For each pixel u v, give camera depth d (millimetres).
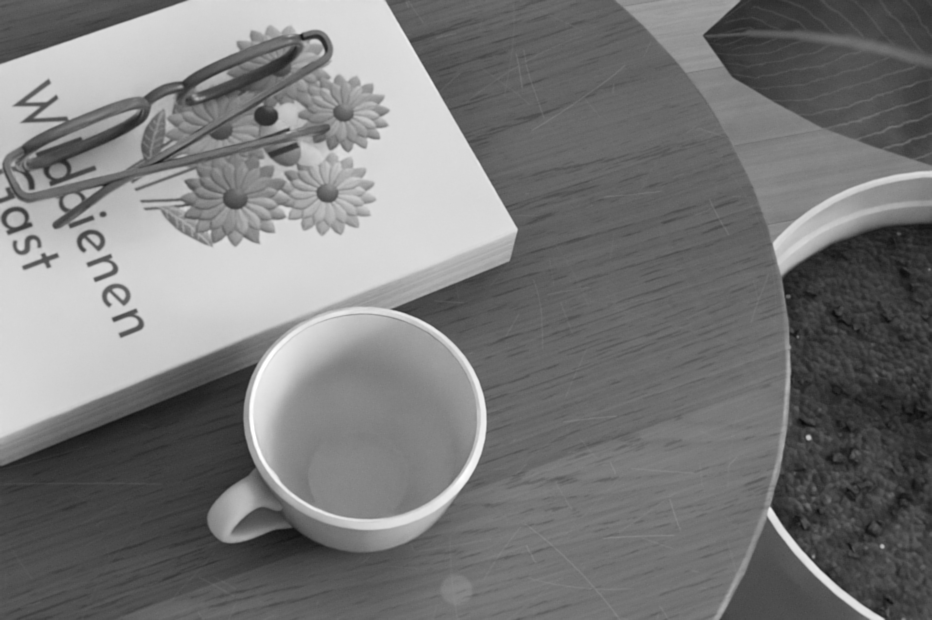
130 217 701
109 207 702
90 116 673
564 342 720
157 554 665
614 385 713
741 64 816
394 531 620
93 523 669
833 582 990
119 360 673
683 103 778
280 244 701
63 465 678
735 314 732
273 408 659
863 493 1013
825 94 795
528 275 733
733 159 767
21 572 658
